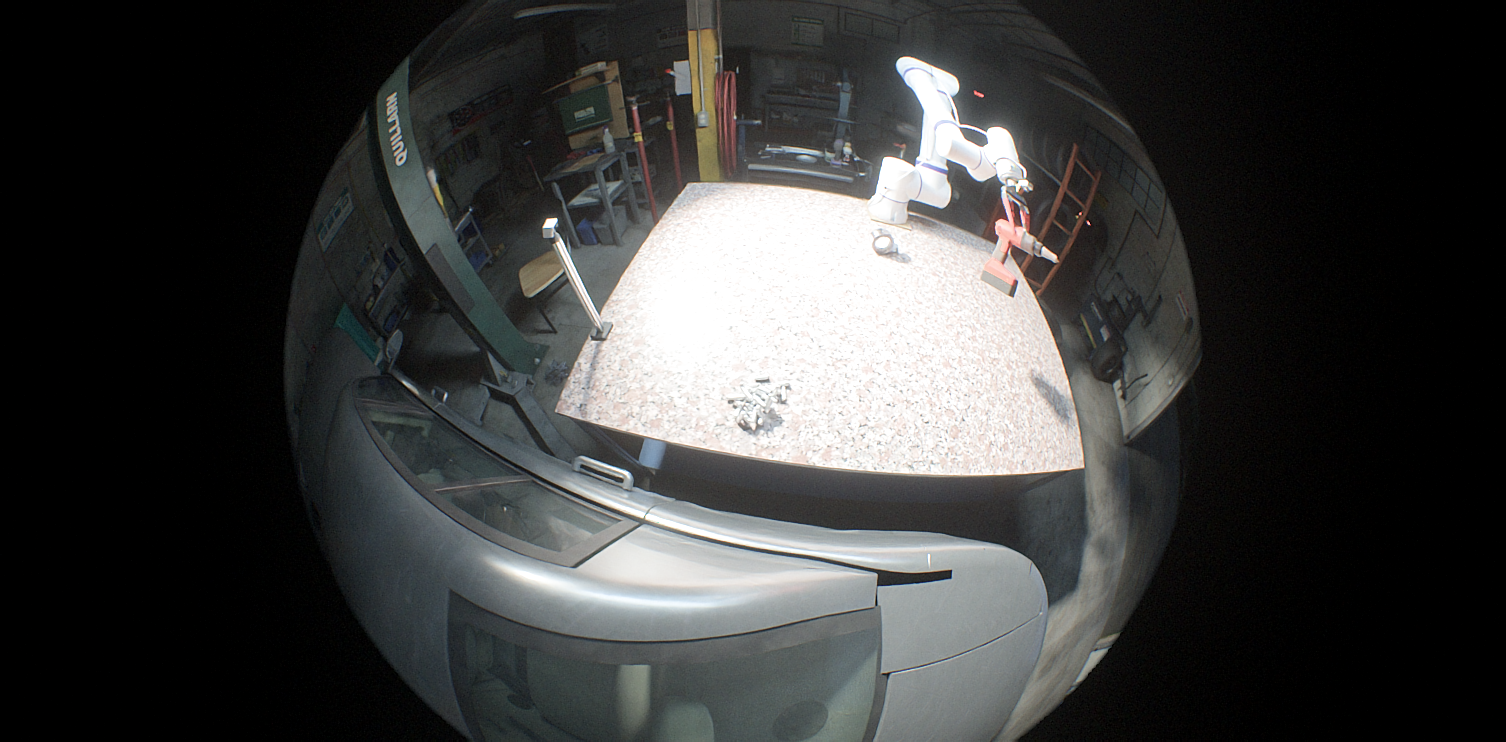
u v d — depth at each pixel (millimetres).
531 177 3669
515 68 2234
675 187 2854
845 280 956
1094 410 1488
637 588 266
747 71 6748
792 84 3968
